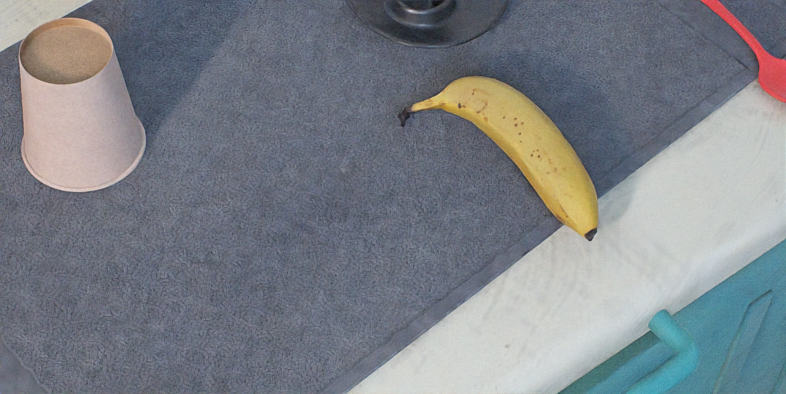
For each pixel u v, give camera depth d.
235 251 0.930
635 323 0.931
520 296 0.923
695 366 0.921
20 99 0.998
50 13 1.054
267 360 0.882
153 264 0.921
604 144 0.995
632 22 1.067
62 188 0.950
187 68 1.022
